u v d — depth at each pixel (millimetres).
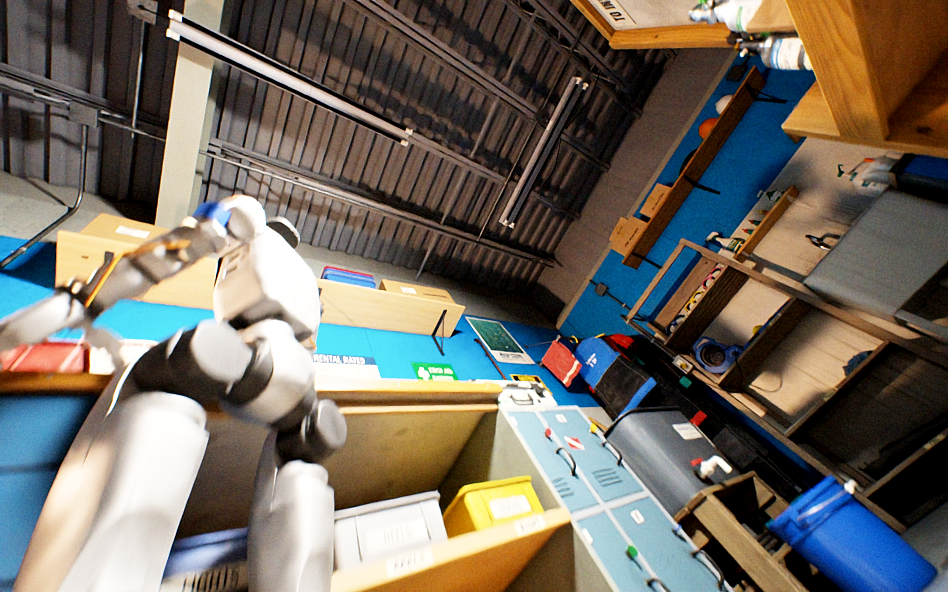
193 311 1685
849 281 1686
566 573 847
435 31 2572
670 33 1180
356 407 881
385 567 589
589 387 2811
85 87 1989
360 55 2456
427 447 1158
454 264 3773
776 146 2519
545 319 3944
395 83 2638
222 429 773
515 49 2871
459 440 1221
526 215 3794
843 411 2016
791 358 2239
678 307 2827
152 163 2279
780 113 2537
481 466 1162
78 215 1923
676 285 2901
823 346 2131
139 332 1451
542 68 3030
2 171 2008
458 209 3439
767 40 746
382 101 2631
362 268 3032
